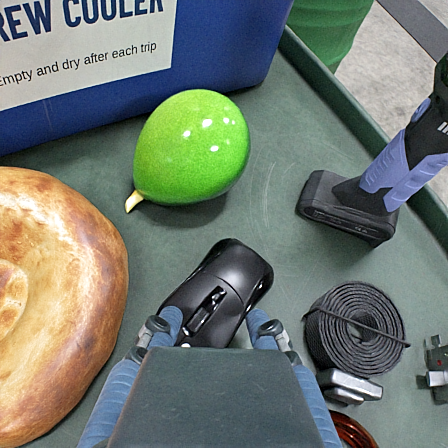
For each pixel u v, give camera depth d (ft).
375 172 0.943
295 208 1.165
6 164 1.040
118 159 1.124
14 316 0.782
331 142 1.343
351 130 1.375
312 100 1.439
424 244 1.201
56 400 0.674
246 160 0.937
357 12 2.473
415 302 1.085
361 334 1.001
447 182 5.253
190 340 0.848
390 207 0.999
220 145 0.852
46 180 0.875
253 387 0.203
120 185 1.081
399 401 0.927
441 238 1.194
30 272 0.832
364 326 0.912
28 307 0.786
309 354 0.947
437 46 7.297
